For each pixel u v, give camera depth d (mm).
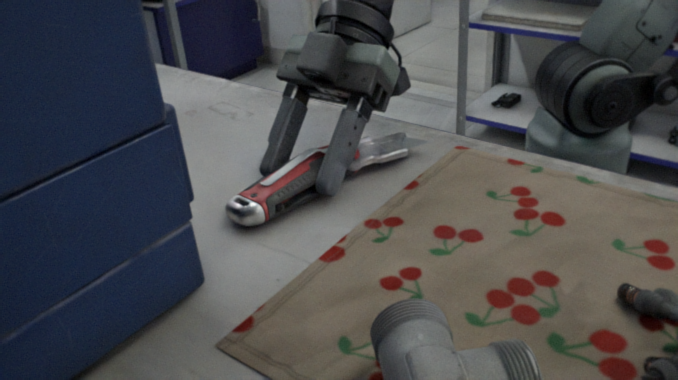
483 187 425
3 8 220
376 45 416
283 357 300
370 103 437
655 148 1867
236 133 532
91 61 253
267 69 3088
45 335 270
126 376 297
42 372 273
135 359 307
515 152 468
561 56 535
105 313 293
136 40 268
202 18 2691
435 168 452
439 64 2985
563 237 369
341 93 427
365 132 516
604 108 506
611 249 355
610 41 502
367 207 415
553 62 539
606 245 359
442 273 348
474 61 2990
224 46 2835
